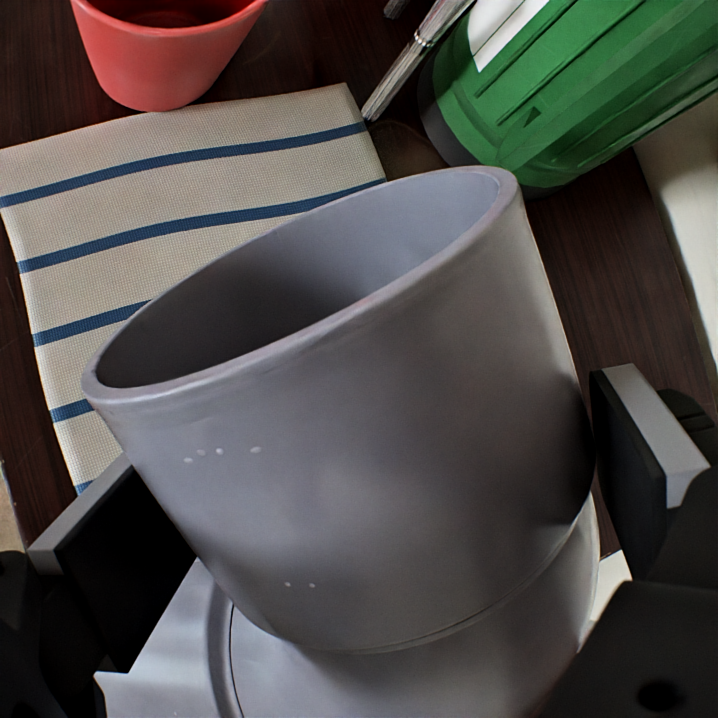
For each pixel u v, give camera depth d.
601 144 0.322
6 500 0.999
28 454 0.287
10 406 0.287
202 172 0.338
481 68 0.318
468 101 0.340
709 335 0.456
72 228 0.310
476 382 0.070
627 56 0.206
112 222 0.318
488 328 0.071
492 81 0.315
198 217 0.334
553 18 0.258
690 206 0.440
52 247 0.305
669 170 0.449
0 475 1.002
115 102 0.328
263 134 0.354
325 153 0.365
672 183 0.450
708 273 0.442
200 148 0.340
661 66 0.244
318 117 0.367
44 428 0.292
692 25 0.172
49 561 0.075
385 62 0.391
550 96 0.296
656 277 0.441
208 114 0.344
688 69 0.239
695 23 0.171
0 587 0.064
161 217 0.327
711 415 0.441
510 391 0.074
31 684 0.051
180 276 0.326
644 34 0.203
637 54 0.197
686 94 0.262
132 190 0.324
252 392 0.064
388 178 0.377
